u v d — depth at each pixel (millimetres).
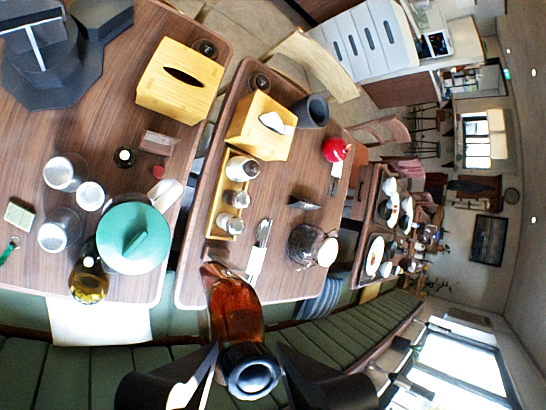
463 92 4983
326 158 685
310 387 61
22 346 297
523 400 372
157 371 64
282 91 579
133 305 371
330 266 1717
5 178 207
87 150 306
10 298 329
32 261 241
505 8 851
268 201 580
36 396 220
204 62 350
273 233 601
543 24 744
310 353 858
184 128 422
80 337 404
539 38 879
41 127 243
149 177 386
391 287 2331
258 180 554
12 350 266
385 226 1135
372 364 852
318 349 907
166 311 681
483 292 2104
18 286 218
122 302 356
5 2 83
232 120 483
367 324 1292
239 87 493
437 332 1692
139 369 482
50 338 404
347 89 750
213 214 459
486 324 1486
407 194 1416
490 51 2426
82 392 302
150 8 327
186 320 728
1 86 178
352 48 1236
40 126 242
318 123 547
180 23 376
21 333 340
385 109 2758
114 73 315
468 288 2317
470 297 2243
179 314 709
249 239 551
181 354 628
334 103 1924
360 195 1058
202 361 81
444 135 3200
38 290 244
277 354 110
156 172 374
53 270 268
